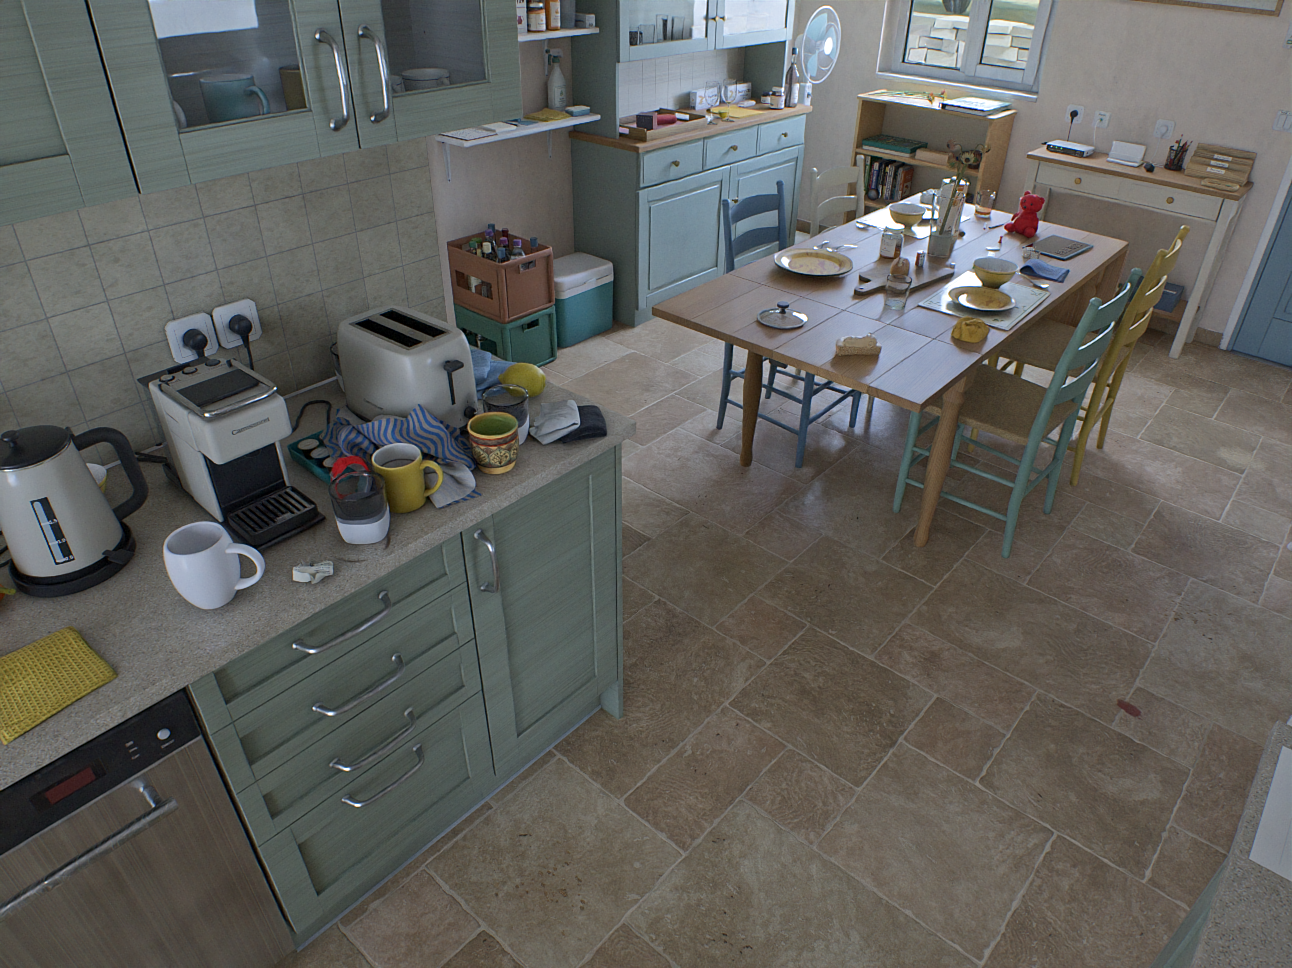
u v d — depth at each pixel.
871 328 2.513
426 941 1.753
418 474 1.442
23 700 1.090
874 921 1.805
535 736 1.977
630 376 3.890
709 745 2.191
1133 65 4.034
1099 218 4.429
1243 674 2.410
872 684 2.372
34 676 1.117
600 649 2.047
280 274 1.683
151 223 1.465
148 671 1.150
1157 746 2.197
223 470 1.376
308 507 1.411
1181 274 4.276
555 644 1.909
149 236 1.470
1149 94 4.040
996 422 2.696
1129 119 4.144
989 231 3.318
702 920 1.804
